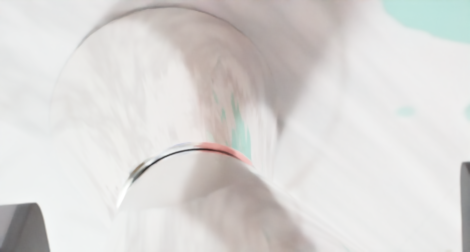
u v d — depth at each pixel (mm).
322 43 192
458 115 202
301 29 190
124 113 165
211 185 132
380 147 202
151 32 178
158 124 160
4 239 118
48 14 182
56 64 185
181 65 171
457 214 211
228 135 159
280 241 109
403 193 207
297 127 198
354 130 200
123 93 168
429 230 211
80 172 173
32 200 195
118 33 180
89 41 182
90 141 169
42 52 184
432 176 206
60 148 184
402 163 204
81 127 173
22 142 190
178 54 173
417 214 209
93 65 178
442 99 200
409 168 205
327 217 206
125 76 171
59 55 185
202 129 158
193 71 170
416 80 198
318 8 189
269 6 188
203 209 123
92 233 199
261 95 178
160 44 175
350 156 202
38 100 187
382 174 204
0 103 186
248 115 168
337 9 190
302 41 191
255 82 179
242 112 167
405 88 198
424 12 192
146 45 175
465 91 200
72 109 177
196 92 165
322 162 201
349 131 200
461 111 202
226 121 162
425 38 195
